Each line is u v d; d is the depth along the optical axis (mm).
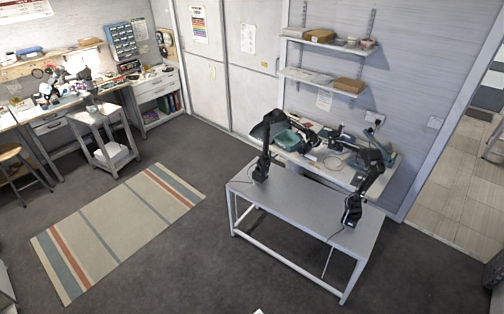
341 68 2117
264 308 1881
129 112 3848
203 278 2071
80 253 2248
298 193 1868
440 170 3012
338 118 2370
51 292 1978
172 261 2191
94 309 1881
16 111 2582
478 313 1793
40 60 2633
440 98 1732
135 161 3268
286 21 2223
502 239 2260
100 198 2771
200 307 1894
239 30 2729
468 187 2784
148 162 3247
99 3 3006
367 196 1777
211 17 2857
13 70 2499
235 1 2576
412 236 2323
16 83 2715
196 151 3405
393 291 1946
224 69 3124
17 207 2684
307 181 1962
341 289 1974
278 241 2329
